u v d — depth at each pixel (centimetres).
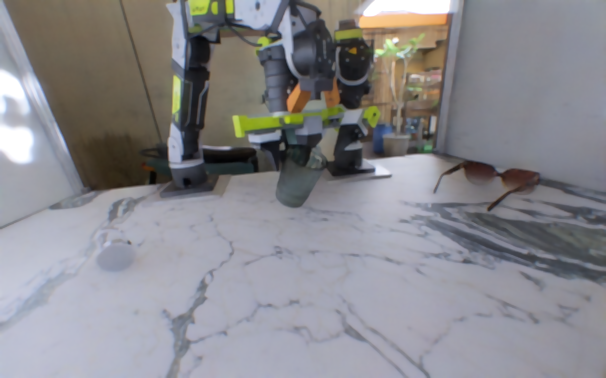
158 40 196.2
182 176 64.8
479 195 51.8
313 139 42.6
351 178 67.1
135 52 195.6
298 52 31.7
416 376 19.2
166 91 209.8
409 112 426.7
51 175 69.0
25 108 63.9
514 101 64.0
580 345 20.5
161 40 196.5
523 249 33.3
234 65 209.9
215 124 224.7
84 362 22.5
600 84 47.2
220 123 225.0
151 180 182.4
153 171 182.0
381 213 47.2
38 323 27.3
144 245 42.3
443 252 34.0
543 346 20.7
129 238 45.2
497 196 50.6
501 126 68.6
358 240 38.6
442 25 529.9
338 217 46.9
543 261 30.7
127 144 220.4
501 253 32.9
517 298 25.6
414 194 55.1
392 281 29.4
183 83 49.7
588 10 47.2
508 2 61.9
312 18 34.9
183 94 51.2
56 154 71.1
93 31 188.5
